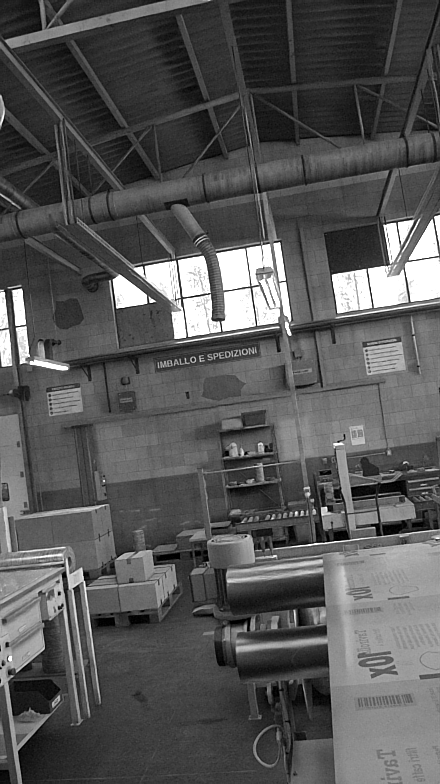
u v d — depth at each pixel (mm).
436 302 9972
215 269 6260
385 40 7834
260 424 10128
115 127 9090
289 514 8169
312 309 10373
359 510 7661
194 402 10635
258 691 4439
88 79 7826
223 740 3776
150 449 10710
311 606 674
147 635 6120
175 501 10610
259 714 4068
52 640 4424
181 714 4224
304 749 1528
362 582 551
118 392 10834
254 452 10099
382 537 4497
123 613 6564
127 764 3626
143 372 10785
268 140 10613
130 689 4787
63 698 4284
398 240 10378
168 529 10607
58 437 10958
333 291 10478
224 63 8173
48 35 4783
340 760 266
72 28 4756
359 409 10235
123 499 10742
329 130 10269
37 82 5316
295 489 10330
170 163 10634
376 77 8399
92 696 4739
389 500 7702
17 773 3394
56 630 4439
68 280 11054
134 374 10807
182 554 9707
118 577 6711
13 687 4254
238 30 7590
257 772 3356
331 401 10306
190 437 10619
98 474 10493
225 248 10699
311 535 7615
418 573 554
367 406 10218
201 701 4397
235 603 676
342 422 10266
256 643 678
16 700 4045
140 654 5580
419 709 302
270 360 10479
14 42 4823
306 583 665
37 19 6498
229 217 10683
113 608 6590
